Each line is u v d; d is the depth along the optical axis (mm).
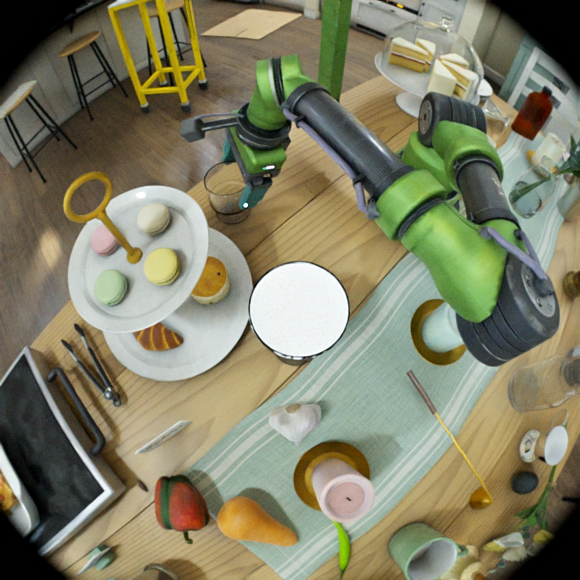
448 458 423
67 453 361
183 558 364
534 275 190
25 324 1261
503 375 467
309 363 480
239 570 361
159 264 341
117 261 368
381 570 357
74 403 410
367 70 1943
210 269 481
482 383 463
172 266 342
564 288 526
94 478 352
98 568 316
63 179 1590
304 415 404
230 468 424
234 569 361
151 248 373
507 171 634
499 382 463
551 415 433
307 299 347
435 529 346
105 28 1432
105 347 485
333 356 483
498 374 468
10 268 1377
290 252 544
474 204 267
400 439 438
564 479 966
